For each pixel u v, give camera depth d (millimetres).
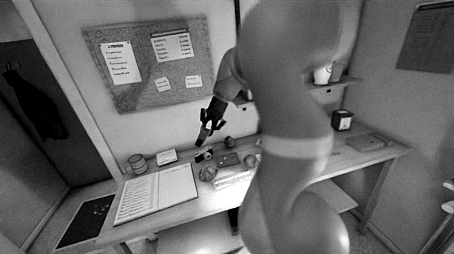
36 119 1755
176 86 1044
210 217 1476
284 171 314
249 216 367
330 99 1400
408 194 1104
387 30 1023
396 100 1056
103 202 2055
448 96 840
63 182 2249
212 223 1426
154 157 1231
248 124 1308
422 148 983
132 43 897
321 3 251
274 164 326
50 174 2088
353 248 1335
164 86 1026
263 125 338
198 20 925
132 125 1094
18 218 1649
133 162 1027
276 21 248
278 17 247
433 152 940
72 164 2212
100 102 992
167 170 1065
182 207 830
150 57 944
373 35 1101
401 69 998
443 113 869
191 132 1218
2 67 1643
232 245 1257
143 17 873
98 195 2175
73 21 814
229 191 881
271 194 333
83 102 960
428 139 948
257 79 285
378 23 1060
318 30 254
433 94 890
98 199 2108
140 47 913
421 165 1004
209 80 1078
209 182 954
